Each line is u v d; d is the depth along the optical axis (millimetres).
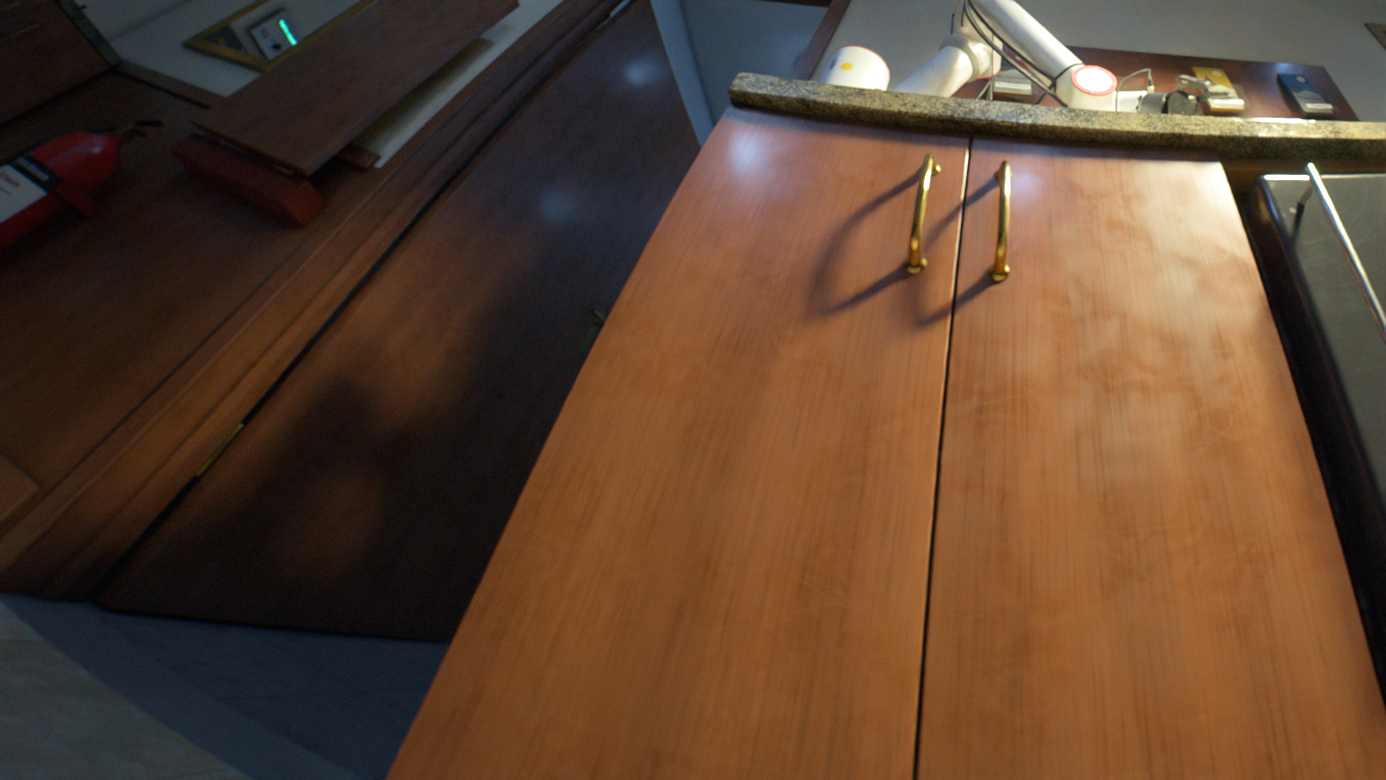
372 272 811
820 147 607
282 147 654
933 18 1736
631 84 1790
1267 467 349
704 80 2716
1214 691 208
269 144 645
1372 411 369
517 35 1323
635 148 1807
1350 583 263
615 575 215
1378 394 383
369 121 819
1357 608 271
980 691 206
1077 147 667
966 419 374
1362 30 2031
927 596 499
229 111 660
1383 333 400
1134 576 277
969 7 1141
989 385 402
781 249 482
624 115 1744
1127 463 353
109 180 458
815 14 2505
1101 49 1684
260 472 384
